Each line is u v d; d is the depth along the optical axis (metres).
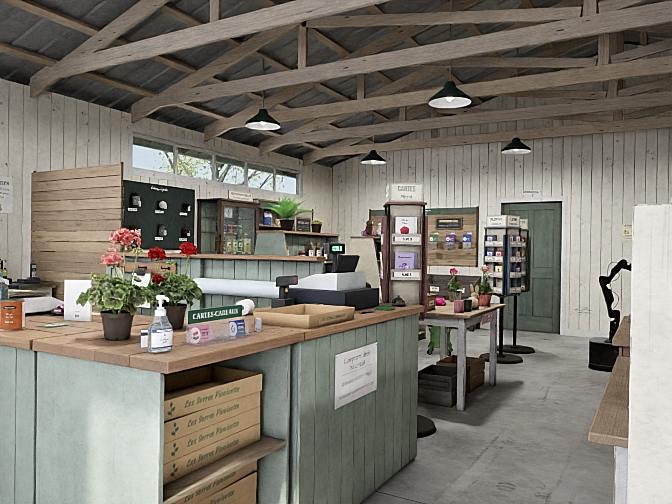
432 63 5.840
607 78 5.003
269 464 2.192
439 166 9.367
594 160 8.168
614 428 1.520
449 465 3.199
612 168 8.048
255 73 6.389
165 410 1.739
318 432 2.315
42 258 5.240
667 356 0.638
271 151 8.990
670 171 7.685
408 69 7.209
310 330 2.197
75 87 5.740
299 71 5.241
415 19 4.655
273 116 6.880
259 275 3.900
